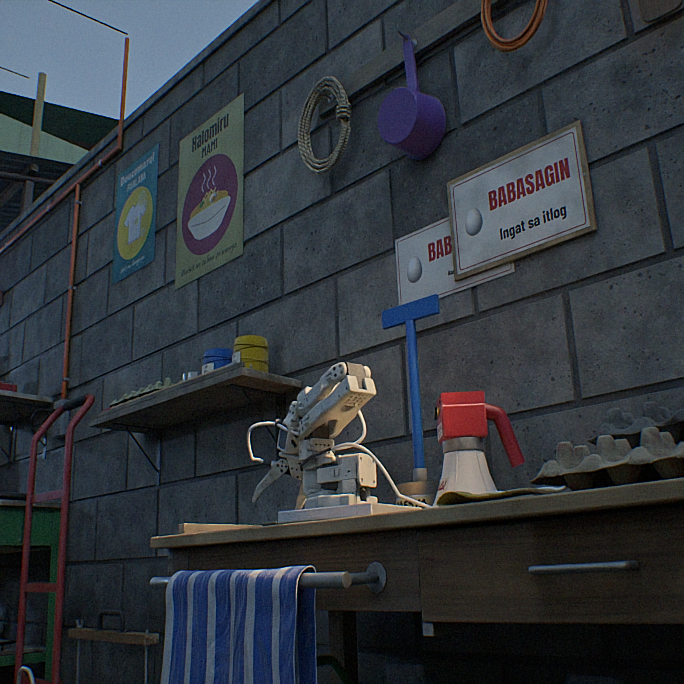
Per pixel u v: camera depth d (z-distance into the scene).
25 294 3.178
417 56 1.638
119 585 2.202
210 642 0.949
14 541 2.361
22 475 2.877
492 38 1.425
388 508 0.945
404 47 1.612
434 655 1.356
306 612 0.869
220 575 0.961
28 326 3.089
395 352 1.548
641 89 1.236
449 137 1.538
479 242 1.424
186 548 1.166
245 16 2.202
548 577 0.713
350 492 0.994
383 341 1.578
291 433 1.096
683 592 0.619
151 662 2.013
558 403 1.256
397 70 1.684
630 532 0.662
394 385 1.535
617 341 1.196
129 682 2.078
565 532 0.708
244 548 1.063
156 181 2.452
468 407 1.184
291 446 1.099
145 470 2.199
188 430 2.065
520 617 0.727
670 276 1.148
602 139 1.276
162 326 2.266
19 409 2.815
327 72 1.878
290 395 1.771
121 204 2.618
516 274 1.361
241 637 0.894
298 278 1.822
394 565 0.859
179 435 2.095
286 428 1.098
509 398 1.328
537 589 0.719
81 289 2.752
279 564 1.003
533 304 1.324
